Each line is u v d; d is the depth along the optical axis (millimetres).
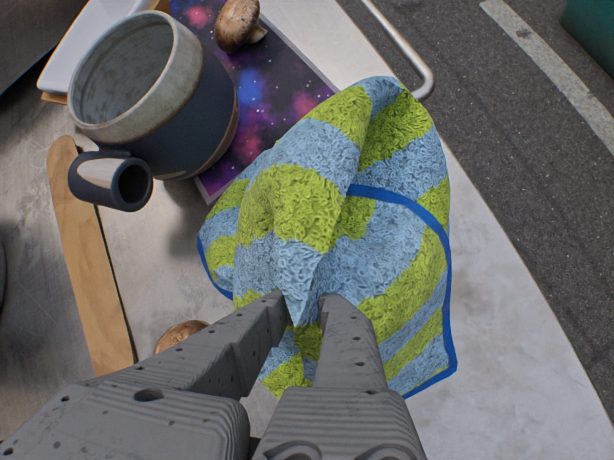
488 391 177
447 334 174
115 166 178
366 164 156
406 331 136
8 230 302
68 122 316
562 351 172
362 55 250
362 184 155
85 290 254
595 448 154
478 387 178
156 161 202
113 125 171
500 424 171
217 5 302
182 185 258
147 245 253
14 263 288
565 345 172
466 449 171
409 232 135
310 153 111
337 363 71
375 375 67
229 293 220
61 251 275
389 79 131
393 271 120
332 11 268
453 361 178
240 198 232
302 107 248
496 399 174
